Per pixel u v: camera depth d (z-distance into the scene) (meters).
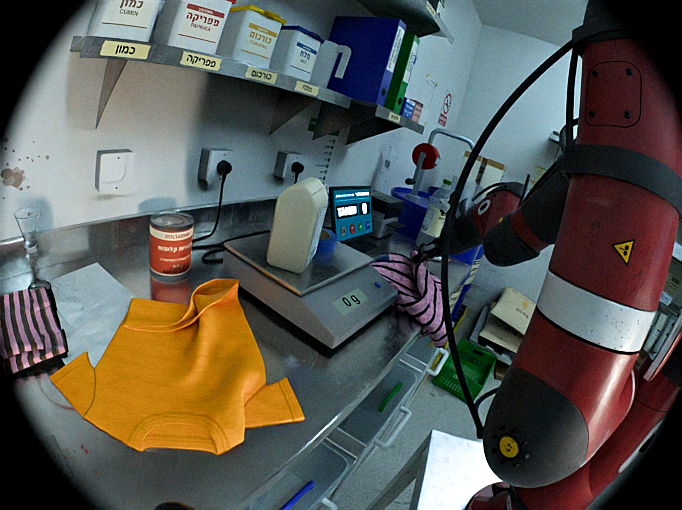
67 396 0.269
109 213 0.602
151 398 0.340
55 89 0.362
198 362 0.415
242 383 0.401
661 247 0.132
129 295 0.516
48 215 0.457
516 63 2.090
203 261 0.722
